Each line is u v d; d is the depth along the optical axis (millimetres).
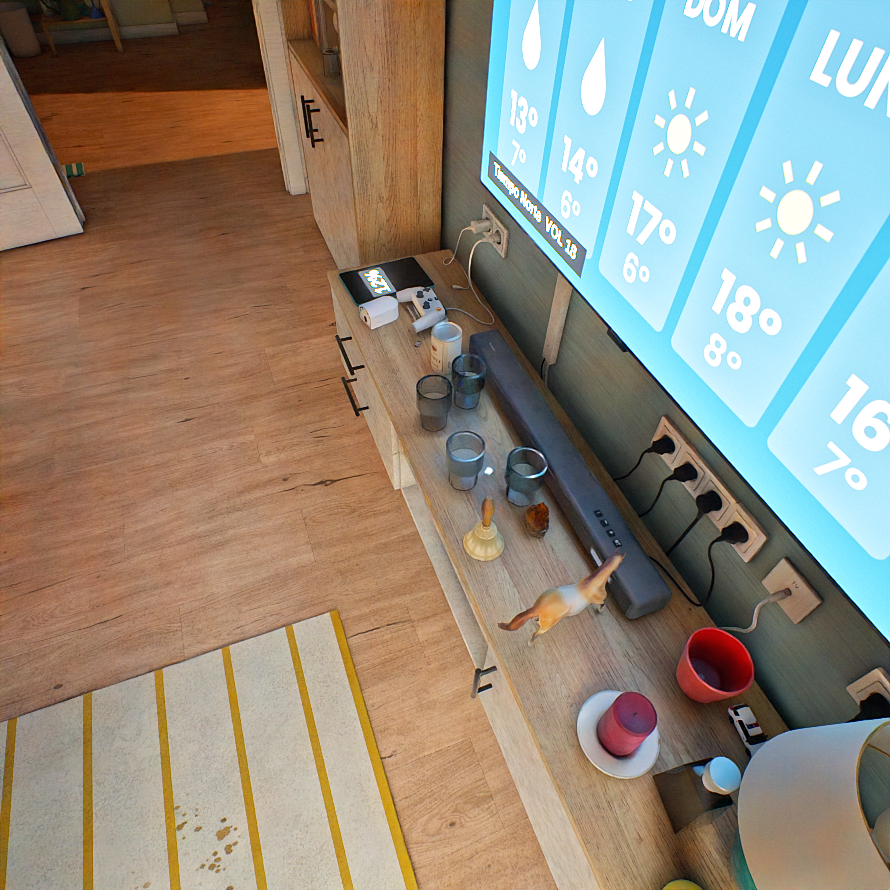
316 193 2510
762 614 1045
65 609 1550
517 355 1557
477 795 1302
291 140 2809
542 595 988
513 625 1000
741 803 683
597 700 981
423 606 1585
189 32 4607
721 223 776
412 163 1826
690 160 797
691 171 801
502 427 1390
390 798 1288
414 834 1252
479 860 1226
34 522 1717
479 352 1476
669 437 1160
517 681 1011
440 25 1579
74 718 1374
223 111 3650
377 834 1245
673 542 1243
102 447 1905
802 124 637
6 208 2495
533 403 1357
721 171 754
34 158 2428
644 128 863
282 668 1462
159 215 2836
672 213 855
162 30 4509
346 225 2085
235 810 1266
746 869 758
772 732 970
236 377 2132
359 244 1960
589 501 1183
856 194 603
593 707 974
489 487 1274
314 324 2340
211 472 1853
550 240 1196
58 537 1687
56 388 2070
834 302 657
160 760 1323
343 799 1285
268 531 1721
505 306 1730
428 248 2070
